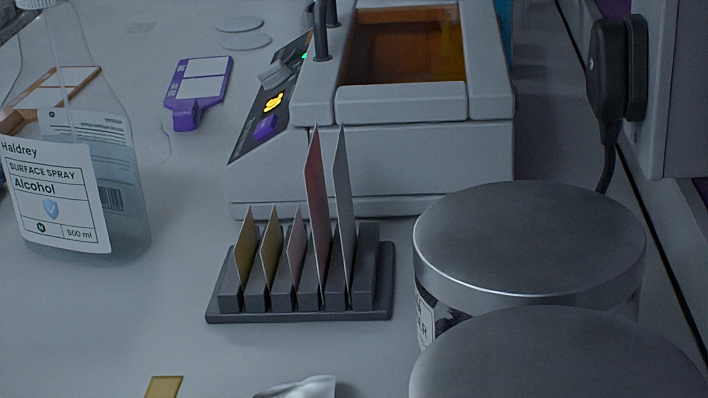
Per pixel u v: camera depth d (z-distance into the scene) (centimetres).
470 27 74.0
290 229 62.5
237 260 56.7
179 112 83.6
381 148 63.8
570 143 76.2
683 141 51.6
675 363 36.8
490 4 79.0
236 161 65.4
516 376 36.9
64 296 61.4
